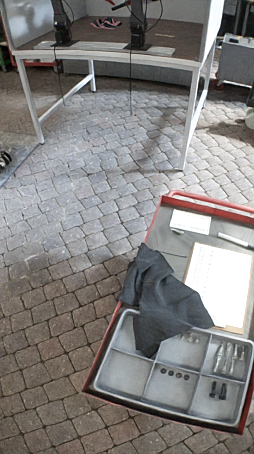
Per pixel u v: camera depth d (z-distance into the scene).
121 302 0.867
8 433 0.935
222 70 2.447
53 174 1.897
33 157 2.022
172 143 2.088
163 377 0.720
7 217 1.669
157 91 2.656
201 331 0.769
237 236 1.017
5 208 1.719
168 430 0.959
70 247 1.529
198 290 0.884
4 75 3.139
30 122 2.346
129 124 2.259
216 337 0.779
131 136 2.156
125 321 0.828
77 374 1.117
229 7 3.066
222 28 3.465
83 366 1.140
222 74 2.482
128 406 0.674
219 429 0.620
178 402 0.674
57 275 1.424
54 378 1.104
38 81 2.917
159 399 0.681
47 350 1.183
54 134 2.200
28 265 1.462
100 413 1.011
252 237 1.013
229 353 0.754
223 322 0.807
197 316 0.821
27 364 1.139
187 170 1.896
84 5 1.910
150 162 1.950
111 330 0.815
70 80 2.879
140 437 0.944
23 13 1.384
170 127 2.227
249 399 0.642
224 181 1.828
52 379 1.104
